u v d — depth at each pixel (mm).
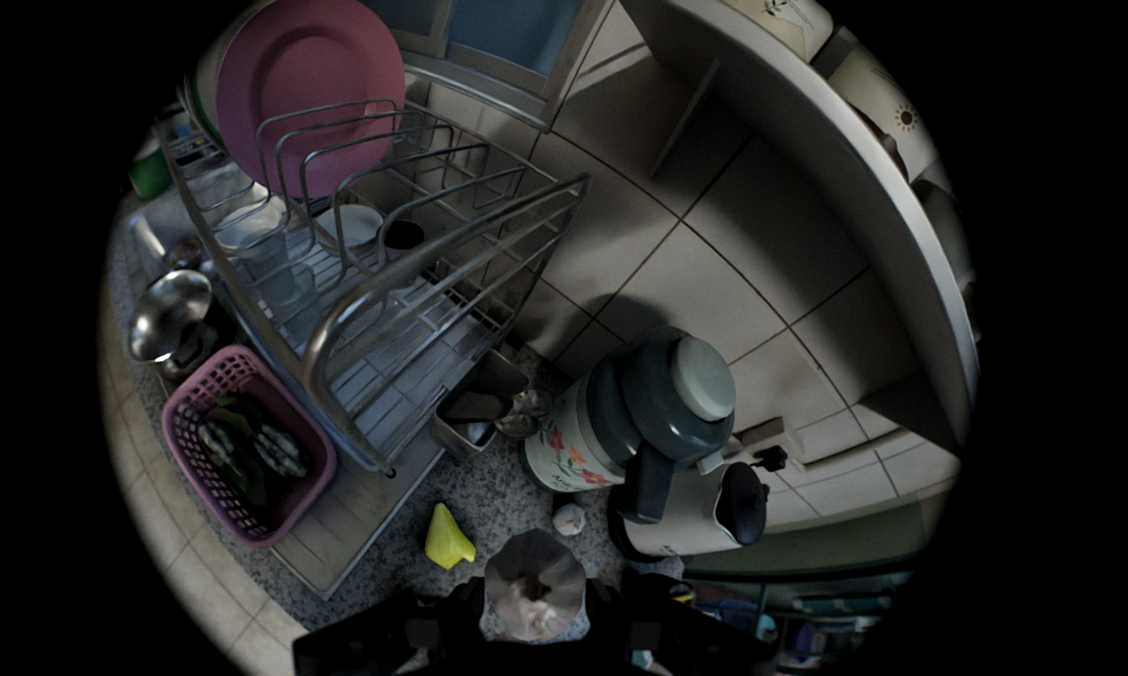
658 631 70
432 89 298
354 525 282
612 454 243
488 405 436
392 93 209
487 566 120
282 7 73
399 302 173
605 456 255
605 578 362
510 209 134
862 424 268
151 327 213
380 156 245
